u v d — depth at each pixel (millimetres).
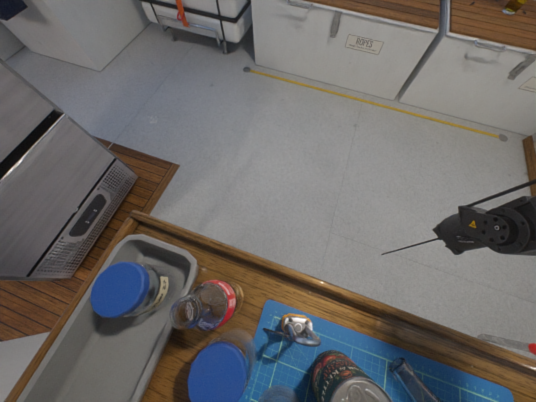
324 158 1307
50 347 276
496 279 1042
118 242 332
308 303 321
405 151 1341
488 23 1108
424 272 1048
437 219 1162
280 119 1425
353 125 1418
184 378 281
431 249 1095
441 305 991
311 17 1243
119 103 1451
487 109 1355
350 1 1165
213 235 1100
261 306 318
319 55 1417
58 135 725
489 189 1244
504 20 1123
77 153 801
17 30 1479
